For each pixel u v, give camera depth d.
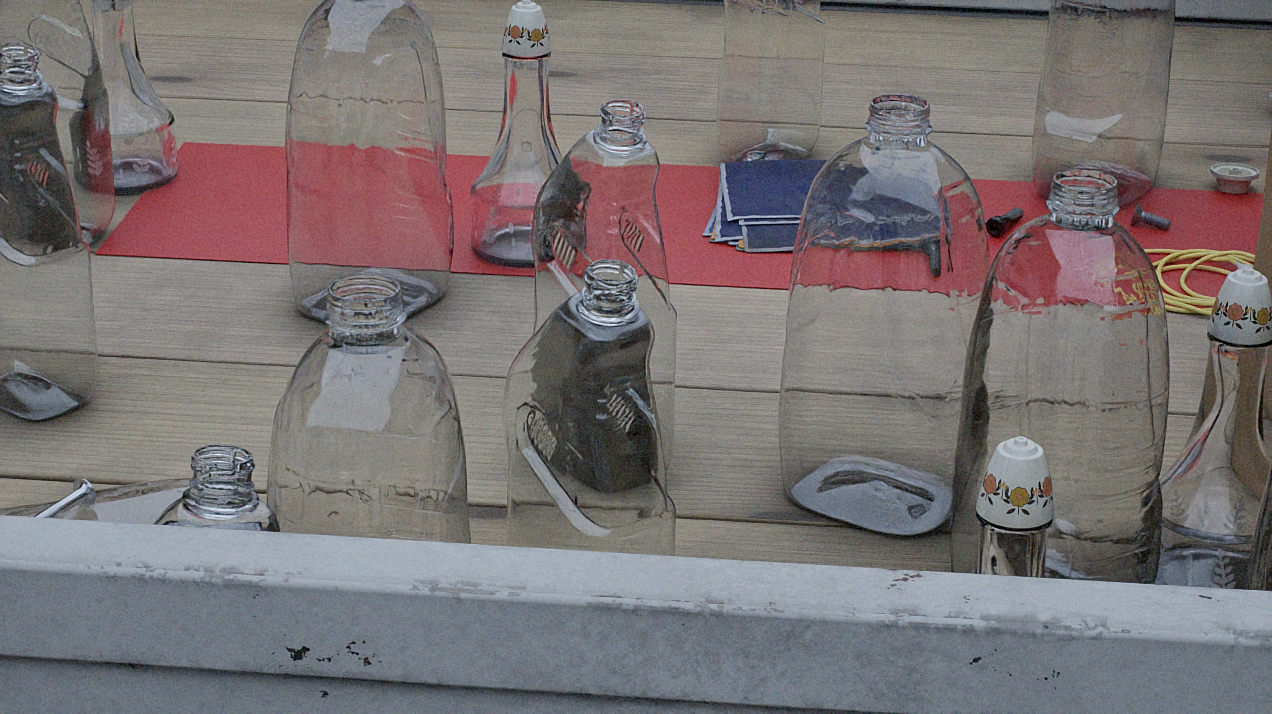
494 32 2.509
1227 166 2.124
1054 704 0.648
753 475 1.605
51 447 1.626
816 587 0.657
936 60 2.446
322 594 0.656
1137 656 0.640
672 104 2.302
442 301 1.863
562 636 0.654
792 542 1.523
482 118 2.256
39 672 0.680
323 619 0.659
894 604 0.650
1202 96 2.351
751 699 0.656
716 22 2.555
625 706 0.666
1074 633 0.639
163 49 2.436
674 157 2.167
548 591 0.655
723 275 1.916
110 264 1.921
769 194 2.033
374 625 0.658
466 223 2.009
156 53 2.424
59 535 0.677
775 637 0.648
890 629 0.644
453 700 0.670
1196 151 2.205
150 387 1.714
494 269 1.920
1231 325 1.401
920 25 2.557
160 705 0.680
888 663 0.648
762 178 2.067
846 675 0.651
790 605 0.650
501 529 1.532
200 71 2.373
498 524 1.538
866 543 1.523
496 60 2.419
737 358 1.775
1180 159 2.184
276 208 2.034
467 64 2.405
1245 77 2.413
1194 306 1.874
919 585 0.659
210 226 1.995
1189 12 2.577
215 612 0.661
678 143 2.201
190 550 0.670
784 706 0.657
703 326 1.827
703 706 0.663
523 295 1.876
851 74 2.396
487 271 1.916
